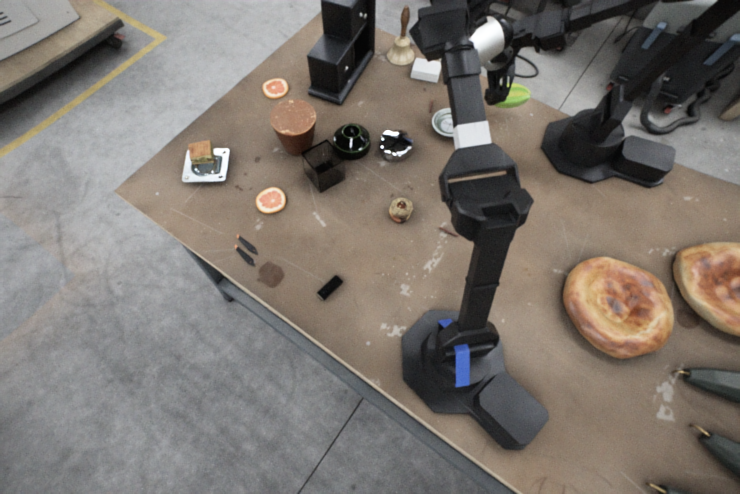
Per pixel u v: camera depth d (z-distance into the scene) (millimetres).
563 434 812
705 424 820
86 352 1704
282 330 1526
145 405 1609
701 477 784
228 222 1037
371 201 1058
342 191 1073
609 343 848
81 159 2150
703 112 2210
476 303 656
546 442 806
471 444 807
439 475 1488
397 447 1530
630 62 2091
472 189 569
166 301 1797
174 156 1132
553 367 869
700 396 841
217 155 1110
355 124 1099
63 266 1879
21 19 2187
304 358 1678
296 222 1034
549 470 785
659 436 809
